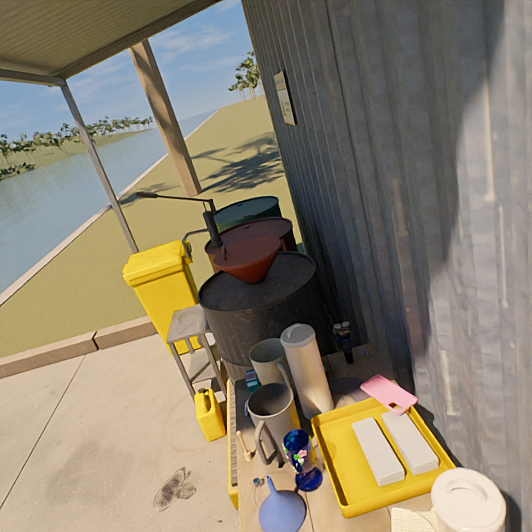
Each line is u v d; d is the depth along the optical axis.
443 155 0.752
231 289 1.878
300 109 2.003
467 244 0.704
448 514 0.618
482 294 0.719
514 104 0.532
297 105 2.000
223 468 2.243
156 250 3.333
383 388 1.231
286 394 1.166
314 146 1.894
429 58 0.705
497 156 0.599
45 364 3.926
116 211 3.427
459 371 0.985
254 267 1.709
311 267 1.857
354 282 1.960
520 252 0.611
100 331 3.944
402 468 0.992
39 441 2.905
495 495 0.623
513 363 0.725
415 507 0.933
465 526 0.599
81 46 2.692
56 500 2.365
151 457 2.466
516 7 0.481
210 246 2.554
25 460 2.760
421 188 0.835
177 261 3.071
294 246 2.448
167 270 3.085
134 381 3.268
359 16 0.883
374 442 1.081
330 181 1.770
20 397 3.532
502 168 0.595
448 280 0.895
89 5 2.094
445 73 0.667
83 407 3.136
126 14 2.465
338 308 2.678
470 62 0.569
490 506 0.611
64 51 2.629
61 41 2.414
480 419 0.869
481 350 0.771
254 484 1.077
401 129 0.908
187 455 2.401
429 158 0.802
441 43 0.656
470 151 0.621
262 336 1.684
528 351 0.667
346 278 2.160
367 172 1.194
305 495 1.036
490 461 0.887
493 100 0.571
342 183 1.581
